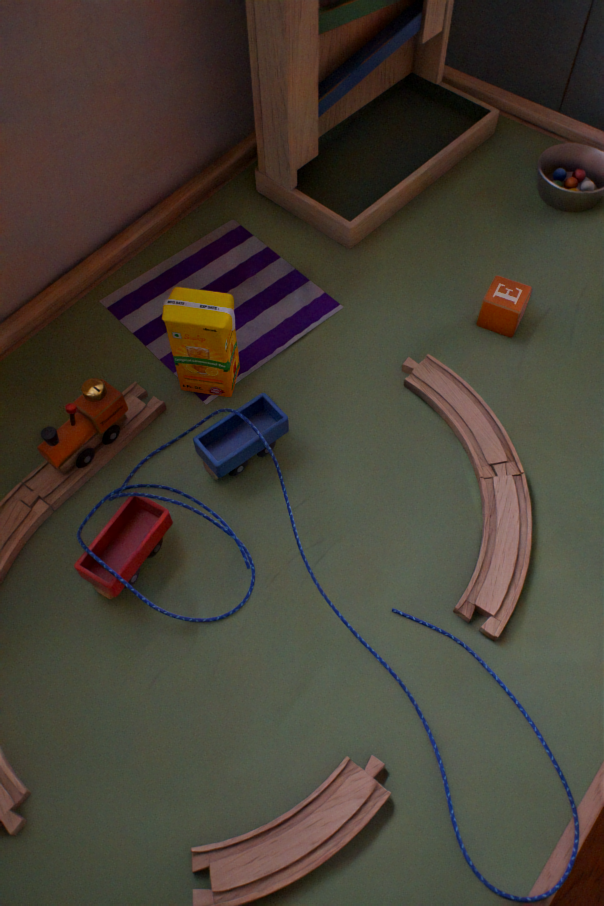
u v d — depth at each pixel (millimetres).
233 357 710
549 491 672
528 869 517
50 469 679
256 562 641
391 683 585
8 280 754
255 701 580
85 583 633
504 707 574
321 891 512
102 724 573
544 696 578
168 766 556
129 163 798
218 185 898
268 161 834
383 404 725
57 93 681
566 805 538
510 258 825
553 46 1039
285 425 668
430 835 529
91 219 799
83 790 548
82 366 756
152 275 819
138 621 615
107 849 528
